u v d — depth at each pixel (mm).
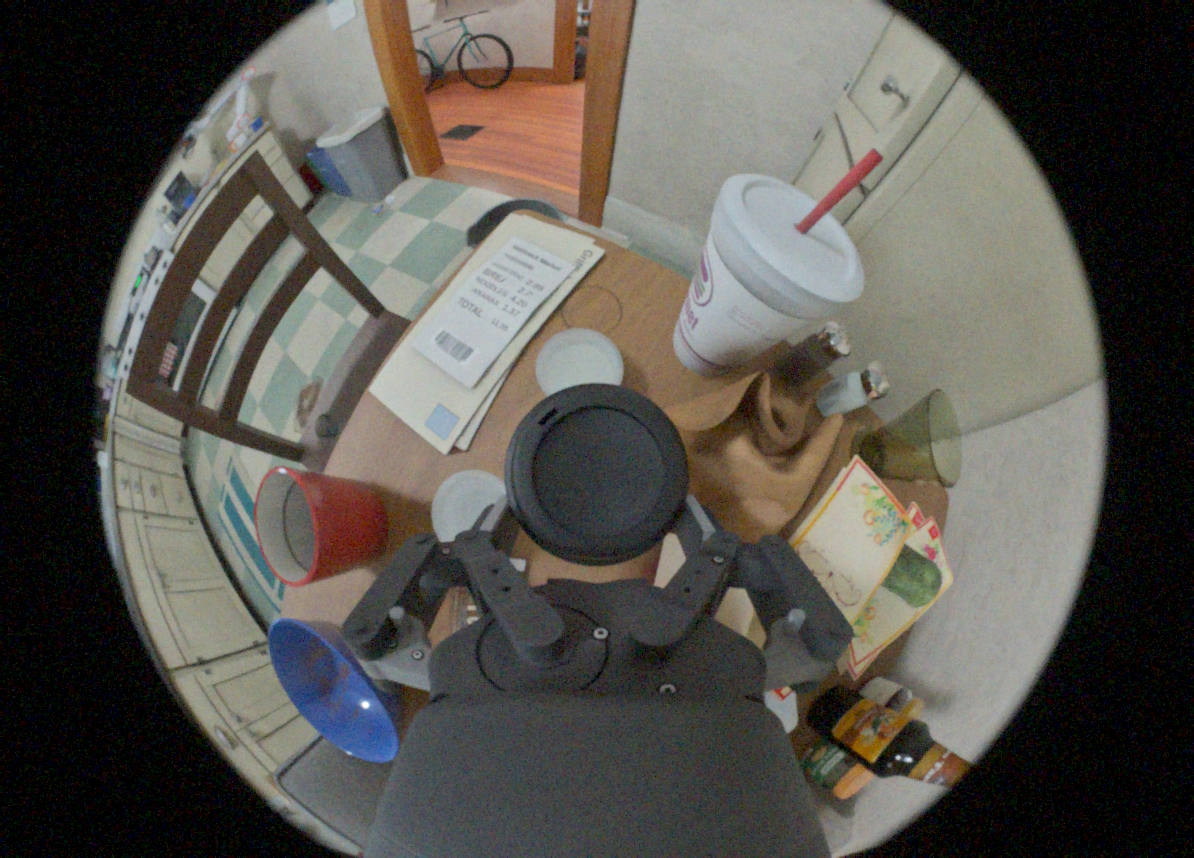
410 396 243
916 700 111
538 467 134
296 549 156
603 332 275
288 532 156
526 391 258
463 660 55
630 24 331
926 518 263
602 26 351
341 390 531
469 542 104
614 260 295
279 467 135
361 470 230
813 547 213
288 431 912
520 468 129
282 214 235
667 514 130
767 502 218
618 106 644
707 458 239
